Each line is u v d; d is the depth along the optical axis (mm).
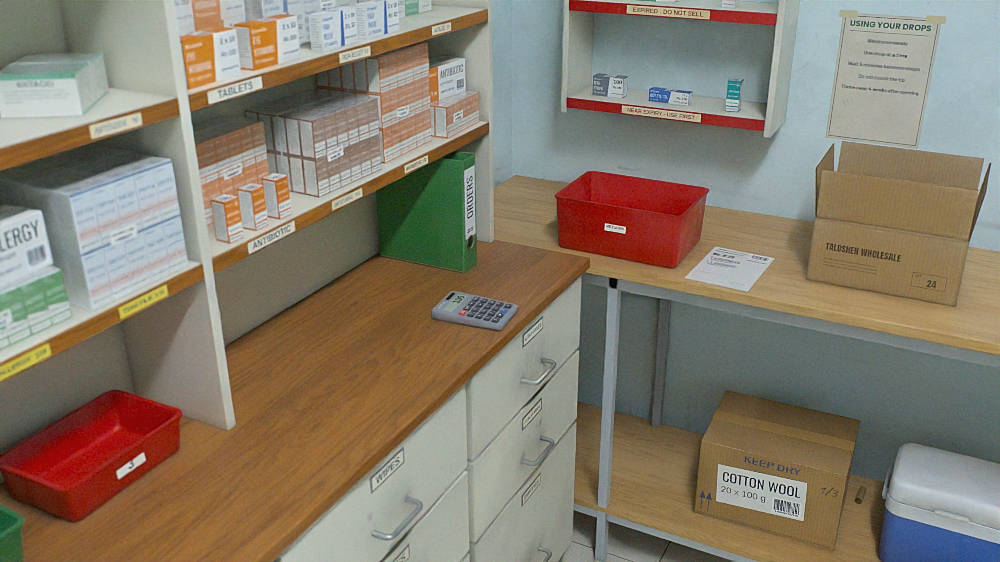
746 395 2469
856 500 2408
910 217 1872
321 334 1750
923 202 1846
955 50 2074
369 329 1768
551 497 2184
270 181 1477
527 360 1895
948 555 2104
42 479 1341
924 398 2402
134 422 1442
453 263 2002
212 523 1256
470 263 2016
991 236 2183
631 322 2725
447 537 1715
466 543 1797
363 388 1573
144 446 1332
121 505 1292
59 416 1412
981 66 2062
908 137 2186
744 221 2348
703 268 2080
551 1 2472
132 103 1212
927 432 2432
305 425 1471
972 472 2127
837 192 1918
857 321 1870
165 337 1444
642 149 2508
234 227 1407
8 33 1223
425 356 1672
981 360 1815
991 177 2136
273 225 1476
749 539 2281
